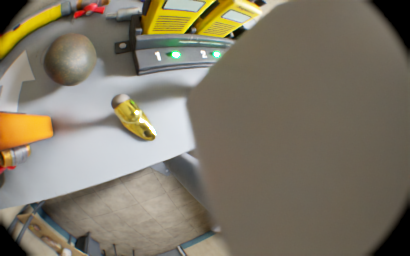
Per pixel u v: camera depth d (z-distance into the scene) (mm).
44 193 74
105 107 131
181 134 184
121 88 139
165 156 174
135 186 951
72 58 59
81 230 591
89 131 123
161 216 1070
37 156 77
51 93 87
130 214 911
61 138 102
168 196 1105
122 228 849
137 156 155
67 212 564
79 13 62
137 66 126
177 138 181
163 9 68
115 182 865
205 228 1380
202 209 1317
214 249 1036
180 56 148
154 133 159
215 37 145
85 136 120
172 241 1137
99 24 99
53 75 55
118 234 813
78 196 672
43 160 83
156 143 167
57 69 54
